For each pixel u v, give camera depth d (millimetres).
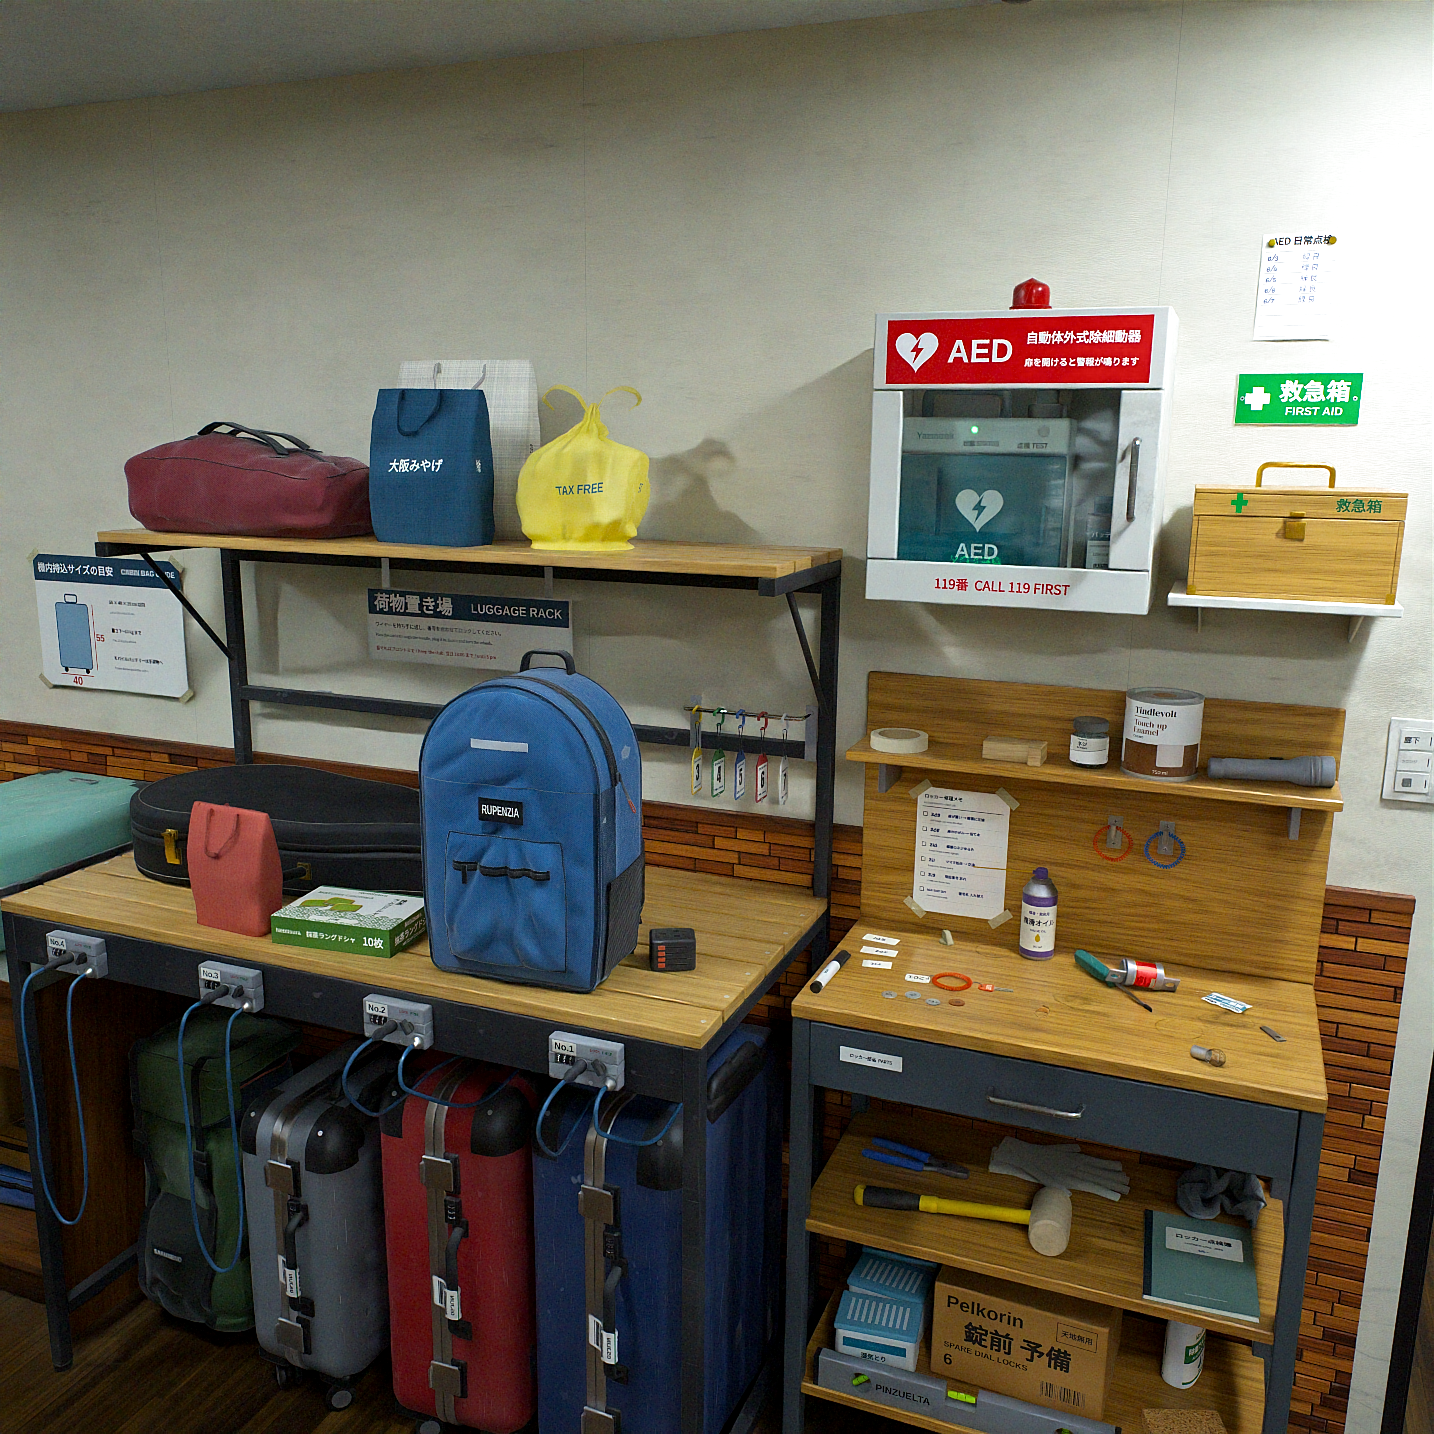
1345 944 1906
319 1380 2272
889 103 1922
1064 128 1840
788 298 2036
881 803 2113
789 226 2013
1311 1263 2016
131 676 2694
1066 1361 1901
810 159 1981
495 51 2101
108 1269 2370
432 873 1802
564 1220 1899
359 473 2139
